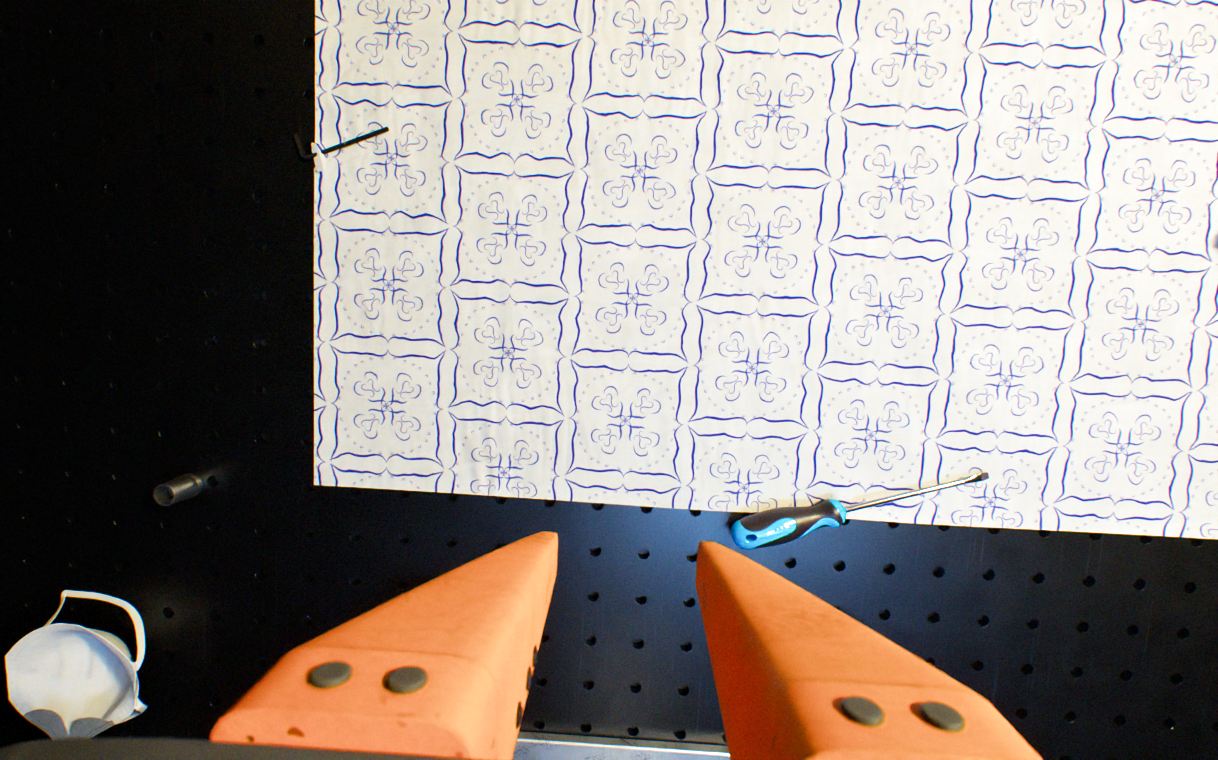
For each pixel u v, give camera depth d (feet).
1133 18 1.881
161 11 1.966
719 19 1.916
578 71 1.944
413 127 1.976
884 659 0.263
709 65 1.930
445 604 0.300
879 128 1.934
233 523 2.127
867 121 1.933
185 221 2.030
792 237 1.975
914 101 1.923
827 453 2.040
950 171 1.940
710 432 2.044
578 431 2.057
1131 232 1.942
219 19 1.963
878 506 2.052
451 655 0.244
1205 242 1.939
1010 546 2.055
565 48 1.938
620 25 1.927
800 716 0.222
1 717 2.225
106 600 2.163
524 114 1.962
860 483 2.046
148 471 2.118
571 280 2.009
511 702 0.283
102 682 2.175
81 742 0.177
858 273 1.979
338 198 2.005
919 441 2.027
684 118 1.948
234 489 2.115
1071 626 2.075
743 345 2.013
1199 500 2.019
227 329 2.061
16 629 2.190
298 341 2.058
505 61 1.947
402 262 2.019
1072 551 2.050
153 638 2.178
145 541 2.143
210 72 1.980
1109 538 2.042
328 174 1.998
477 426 2.065
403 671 0.228
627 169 1.969
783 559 2.082
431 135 1.977
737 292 1.997
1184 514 2.024
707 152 1.956
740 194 1.966
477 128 1.970
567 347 2.031
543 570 0.388
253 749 0.176
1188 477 2.012
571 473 2.072
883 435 2.028
